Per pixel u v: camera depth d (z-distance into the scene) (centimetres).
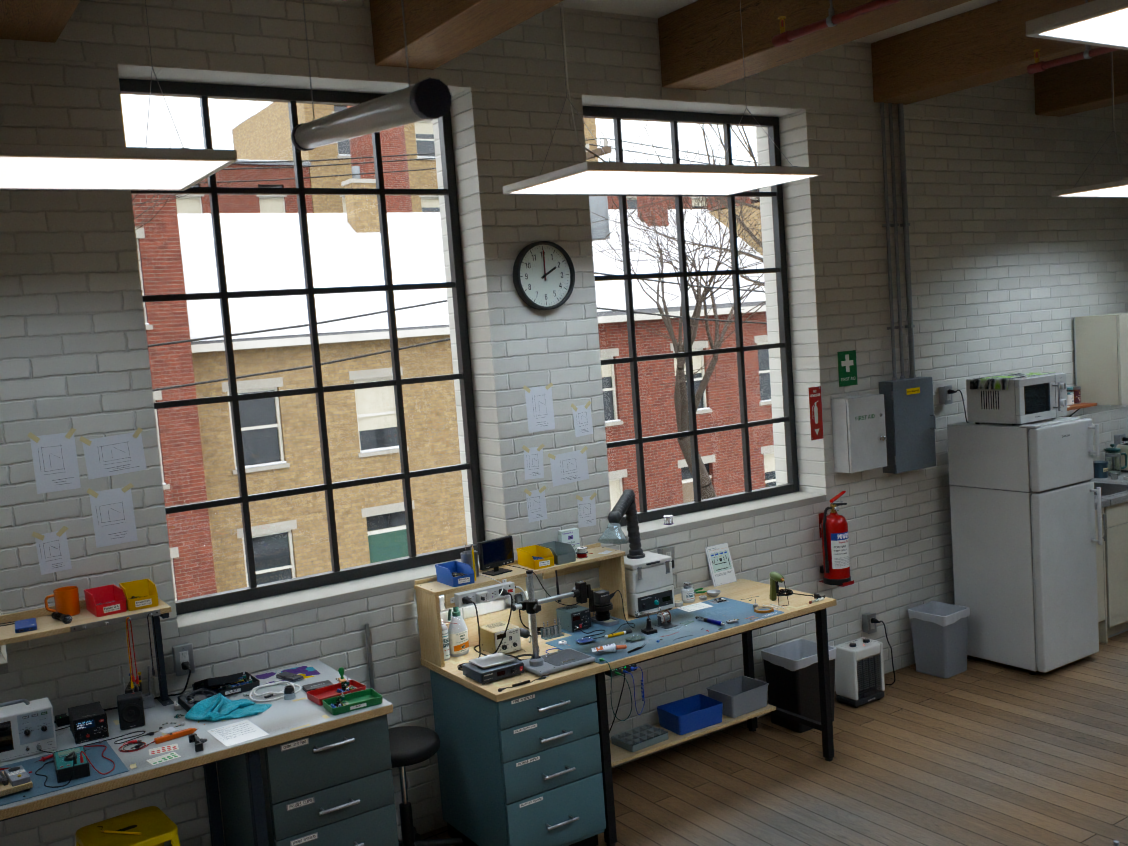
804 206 611.2
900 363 648.4
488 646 479.1
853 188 625.2
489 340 500.0
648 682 555.6
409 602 480.7
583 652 471.6
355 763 389.9
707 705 554.3
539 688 436.2
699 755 552.8
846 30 460.9
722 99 569.3
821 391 616.6
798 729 571.9
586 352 527.7
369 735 392.5
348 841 389.5
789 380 631.7
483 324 503.0
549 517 519.3
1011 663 641.1
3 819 331.6
